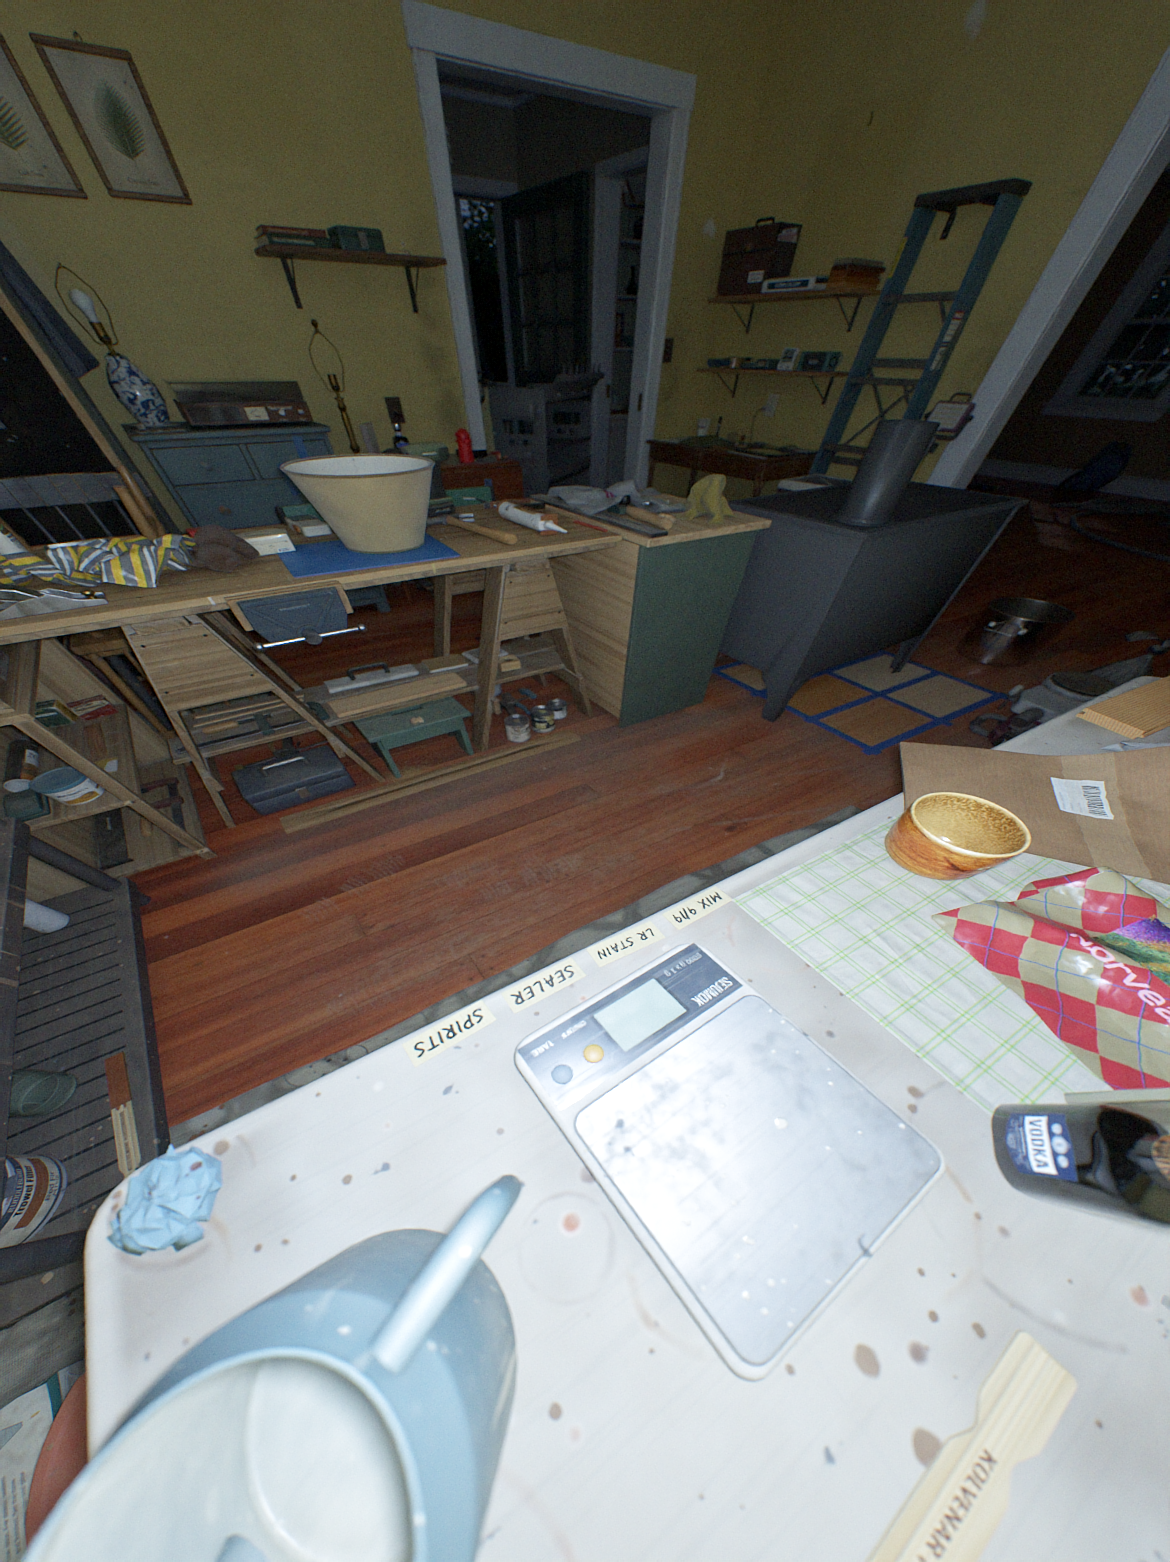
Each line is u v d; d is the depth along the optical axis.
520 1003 0.412
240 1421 0.244
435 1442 0.163
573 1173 0.328
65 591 0.899
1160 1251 0.301
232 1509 0.221
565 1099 0.340
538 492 2.973
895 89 1.851
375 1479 0.237
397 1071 0.373
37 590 0.879
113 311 1.772
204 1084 0.957
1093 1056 0.382
